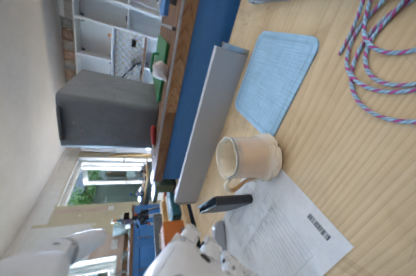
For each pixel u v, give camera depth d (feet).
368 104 0.668
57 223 9.577
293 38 1.003
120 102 2.413
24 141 8.389
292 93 0.978
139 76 13.815
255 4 1.387
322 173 0.805
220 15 1.778
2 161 7.042
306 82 0.918
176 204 2.613
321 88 0.841
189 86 2.055
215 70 1.403
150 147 2.871
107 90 2.605
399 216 0.569
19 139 7.998
